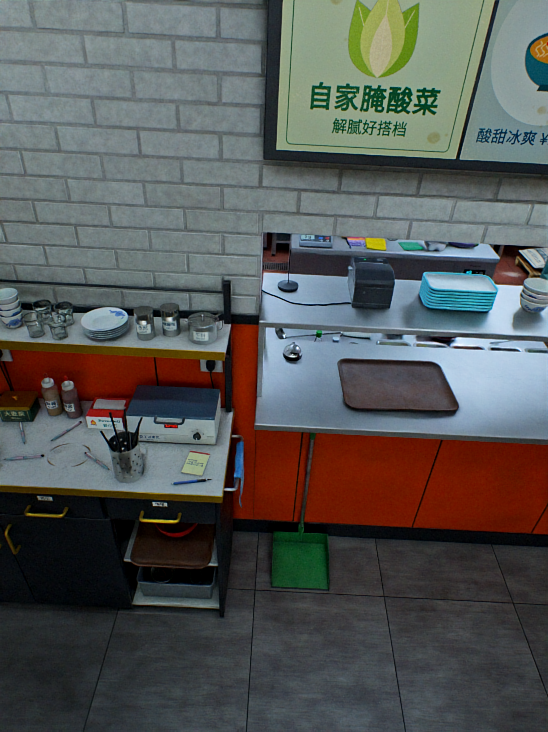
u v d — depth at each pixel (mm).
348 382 1970
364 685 1973
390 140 1349
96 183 1511
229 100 1367
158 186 1511
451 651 2092
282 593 2267
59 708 1864
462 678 2009
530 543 2511
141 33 1282
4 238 1628
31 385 1993
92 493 1660
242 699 1914
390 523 2454
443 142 1348
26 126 1421
